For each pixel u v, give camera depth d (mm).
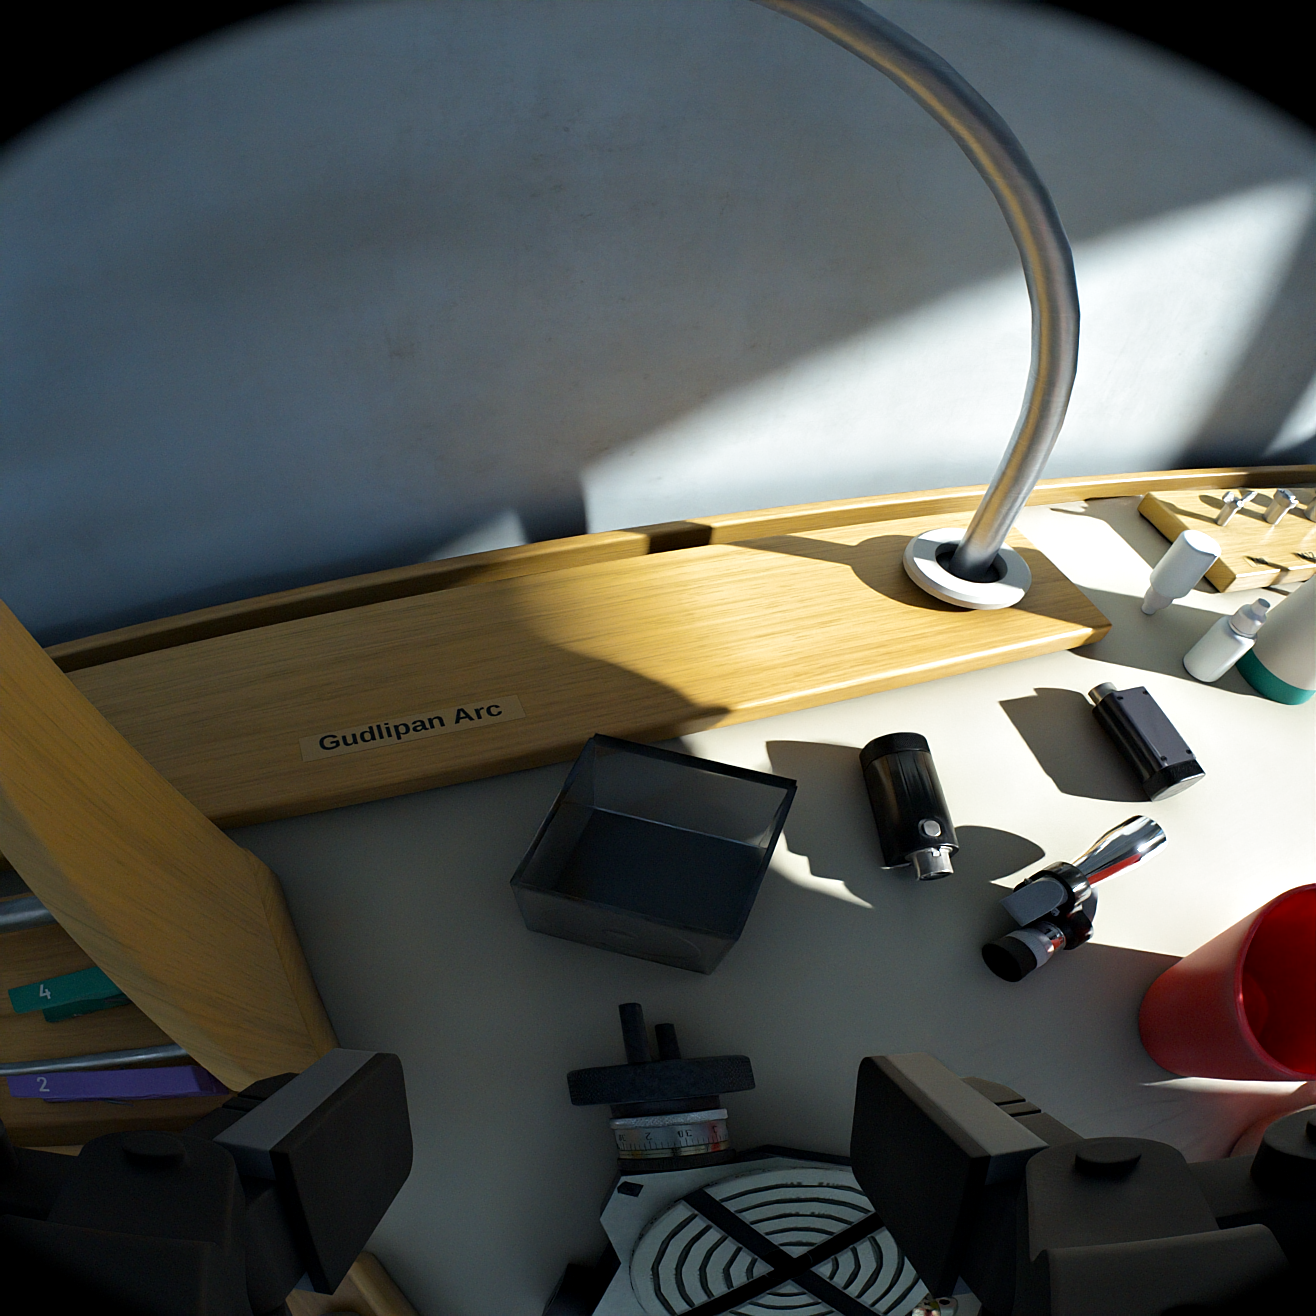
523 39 202
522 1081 298
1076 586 477
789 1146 283
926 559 454
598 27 203
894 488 560
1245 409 577
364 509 435
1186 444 605
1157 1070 303
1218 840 389
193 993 183
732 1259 201
